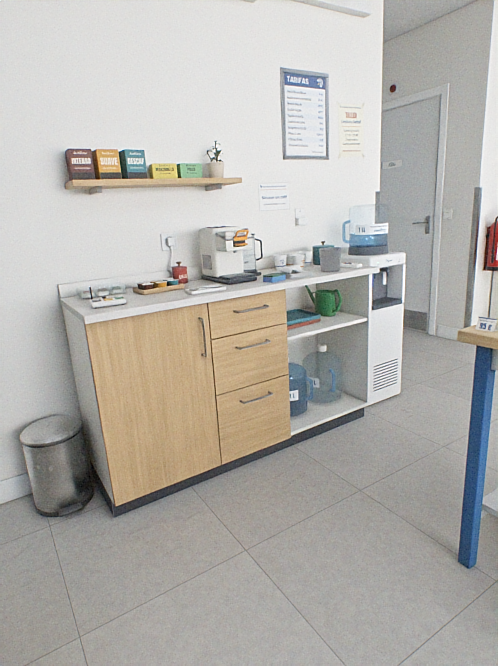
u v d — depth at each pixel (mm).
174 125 2071
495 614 1309
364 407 2700
